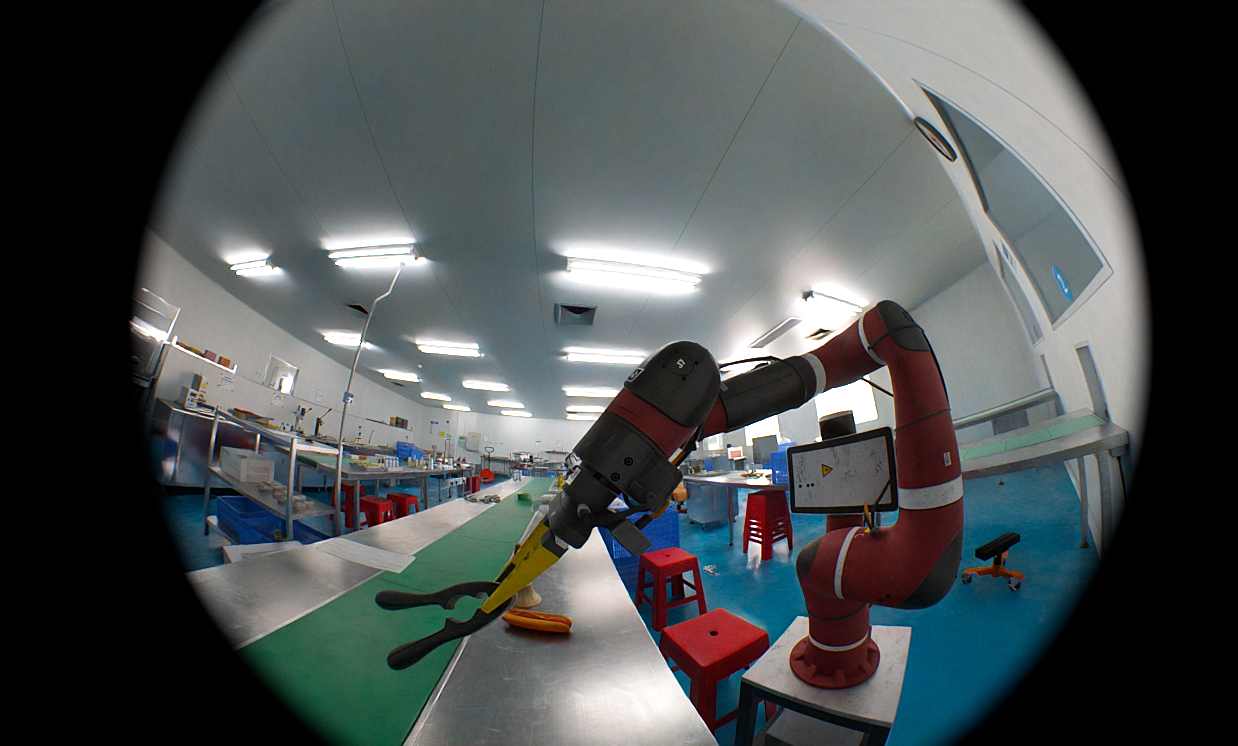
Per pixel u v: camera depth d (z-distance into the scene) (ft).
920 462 0.679
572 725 0.313
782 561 5.240
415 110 2.517
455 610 0.923
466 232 5.760
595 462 0.707
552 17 1.815
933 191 3.783
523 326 10.897
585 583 1.740
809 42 1.926
